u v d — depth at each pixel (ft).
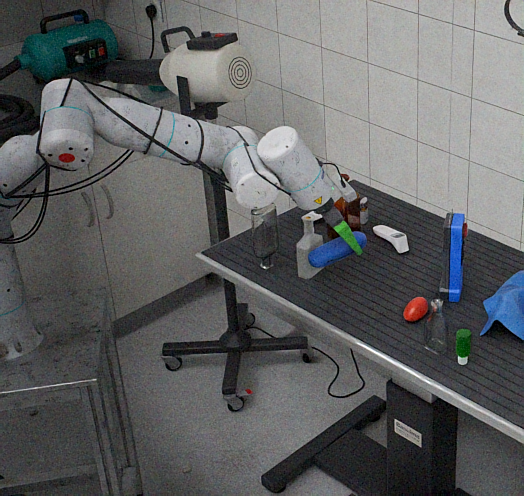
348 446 9.869
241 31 10.410
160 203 11.304
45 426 10.177
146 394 10.704
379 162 9.819
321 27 9.594
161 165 11.129
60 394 7.151
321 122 10.152
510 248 8.578
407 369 7.021
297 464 9.590
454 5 8.421
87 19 11.057
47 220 10.156
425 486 8.838
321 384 11.001
